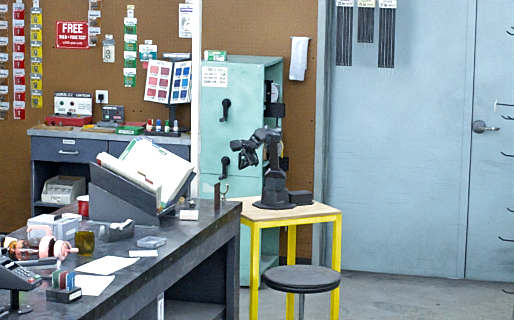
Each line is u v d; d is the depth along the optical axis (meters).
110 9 8.873
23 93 9.132
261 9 8.601
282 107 8.229
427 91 8.518
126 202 5.637
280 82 8.610
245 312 7.884
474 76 8.422
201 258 5.605
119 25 8.874
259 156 8.228
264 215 6.211
